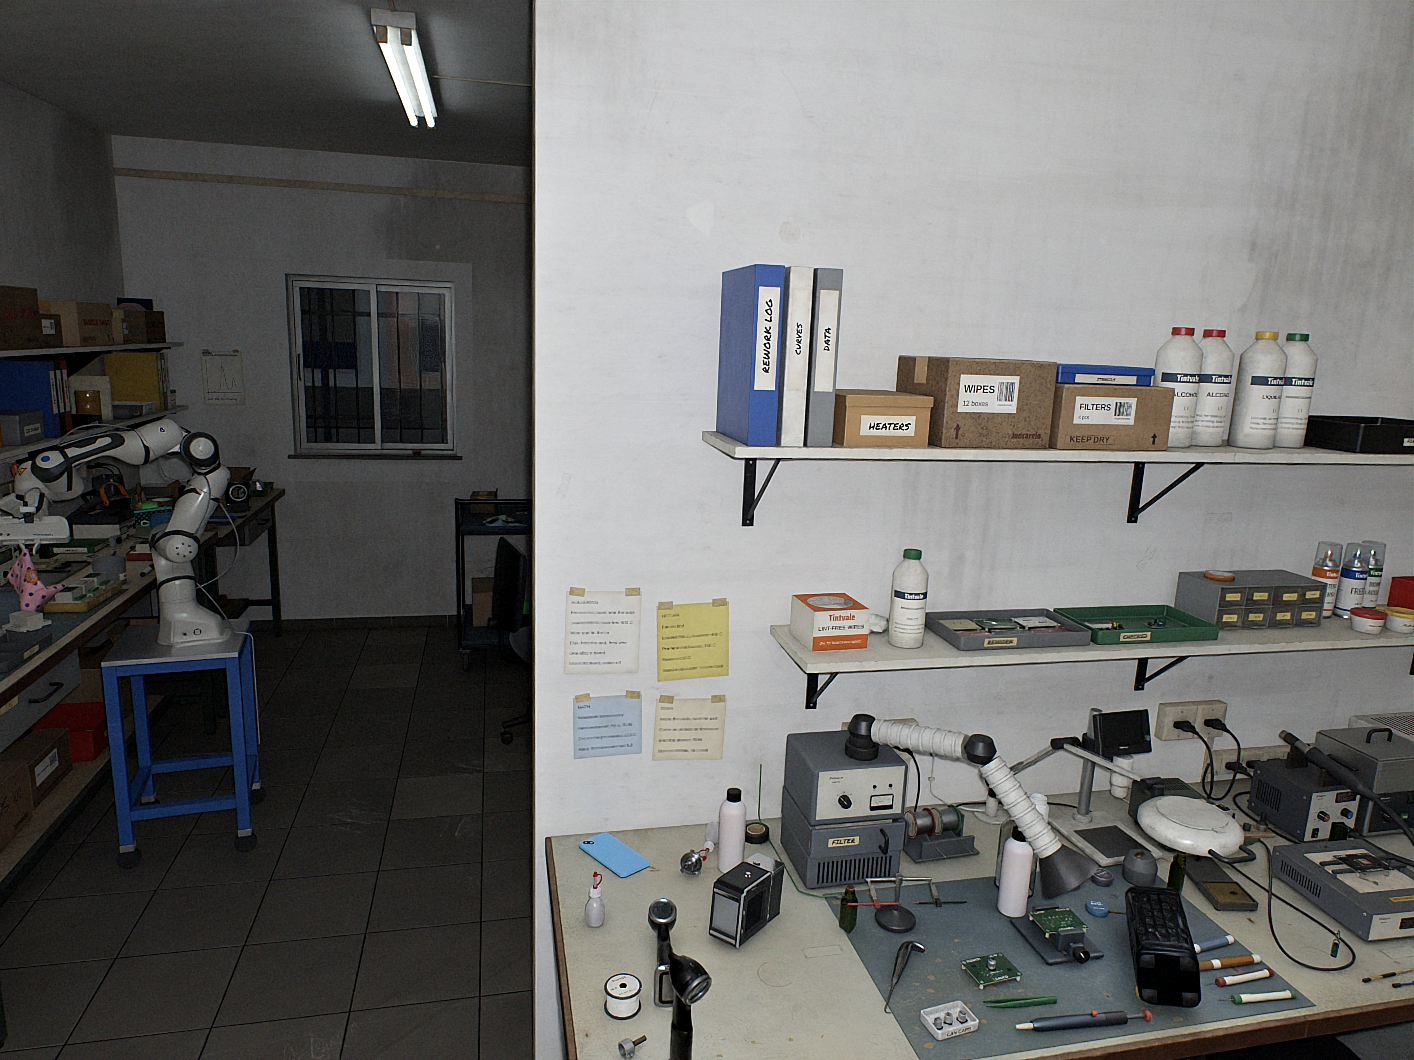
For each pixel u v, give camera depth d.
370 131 4.444
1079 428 1.728
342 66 3.330
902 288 1.842
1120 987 1.520
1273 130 1.954
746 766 1.986
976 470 1.963
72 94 3.913
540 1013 1.998
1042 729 2.139
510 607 3.836
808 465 1.875
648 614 1.864
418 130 4.379
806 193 1.760
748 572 1.894
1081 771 2.190
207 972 2.599
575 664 1.848
